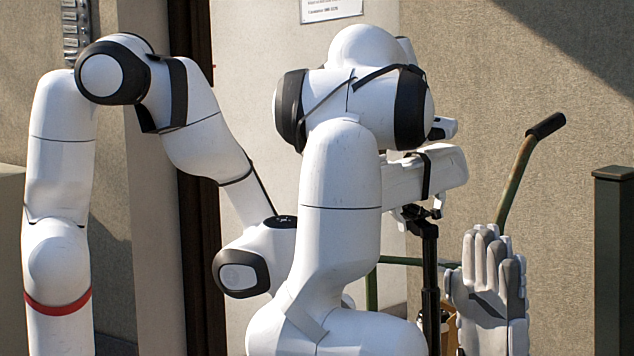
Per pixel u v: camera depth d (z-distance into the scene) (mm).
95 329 5141
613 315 2983
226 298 5583
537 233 3832
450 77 3933
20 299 5168
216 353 5165
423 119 2189
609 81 3613
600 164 3670
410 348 2111
